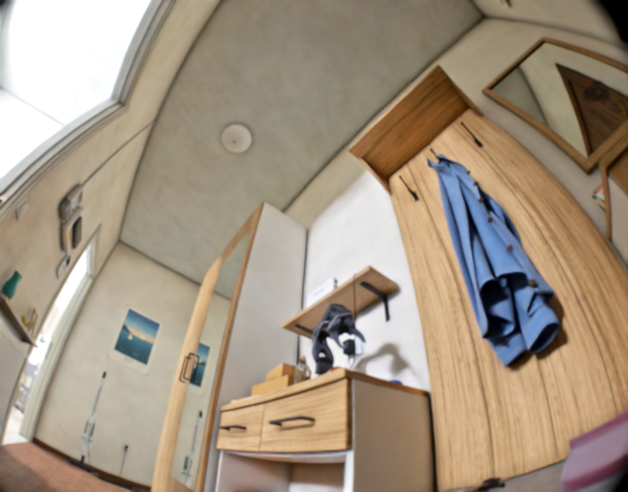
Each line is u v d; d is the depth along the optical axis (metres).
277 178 2.479
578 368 0.348
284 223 1.862
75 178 1.172
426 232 1.004
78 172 1.174
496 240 0.553
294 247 1.792
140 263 3.235
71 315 2.176
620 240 0.310
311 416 0.554
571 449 0.244
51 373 1.734
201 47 1.612
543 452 0.316
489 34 1.098
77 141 0.964
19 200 0.675
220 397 0.982
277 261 1.625
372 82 1.790
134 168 2.306
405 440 0.528
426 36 1.445
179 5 0.957
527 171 0.678
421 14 1.322
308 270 1.712
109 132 1.308
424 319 0.832
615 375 0.254
